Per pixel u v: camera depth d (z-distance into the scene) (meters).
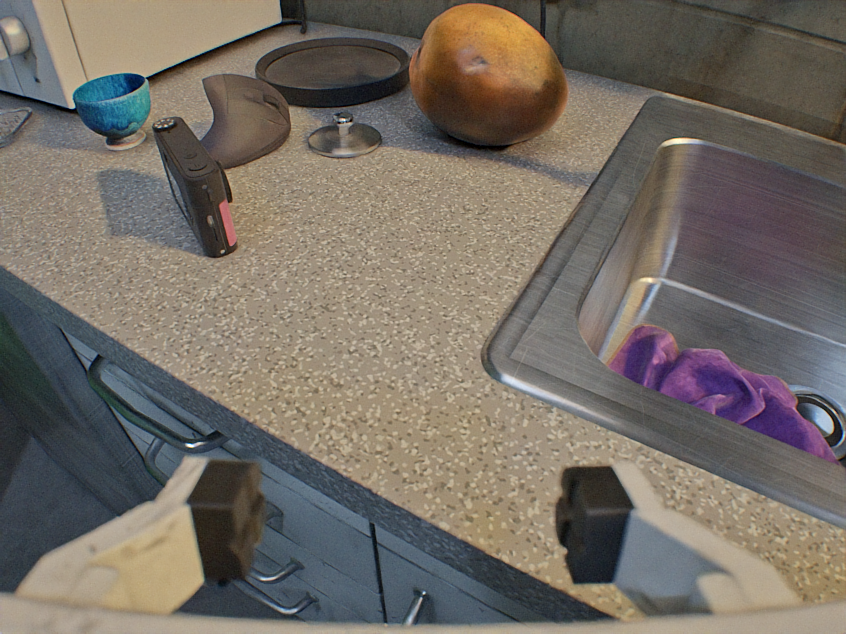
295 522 0.505
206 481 0.097
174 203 0.428
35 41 0.498
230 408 0.286
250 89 0.457
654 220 0.576
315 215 0.415
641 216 0.520
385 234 0.398
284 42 0.729
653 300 0.604
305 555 0.570
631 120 0.553
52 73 0.517
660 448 0.268
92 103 0.448
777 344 0.556
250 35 0.753
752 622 0.058
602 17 0.603
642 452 0.268
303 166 0.470
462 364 0.309
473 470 0.261
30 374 0.594
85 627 0.055
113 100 0.451
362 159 0.479
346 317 0.335
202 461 0.103
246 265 0.371
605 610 0.214
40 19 0.473
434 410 0.286
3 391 0.901
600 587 0.220
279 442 0.277
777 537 0.233
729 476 0.255
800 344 0.557
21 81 0.562
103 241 0.392
